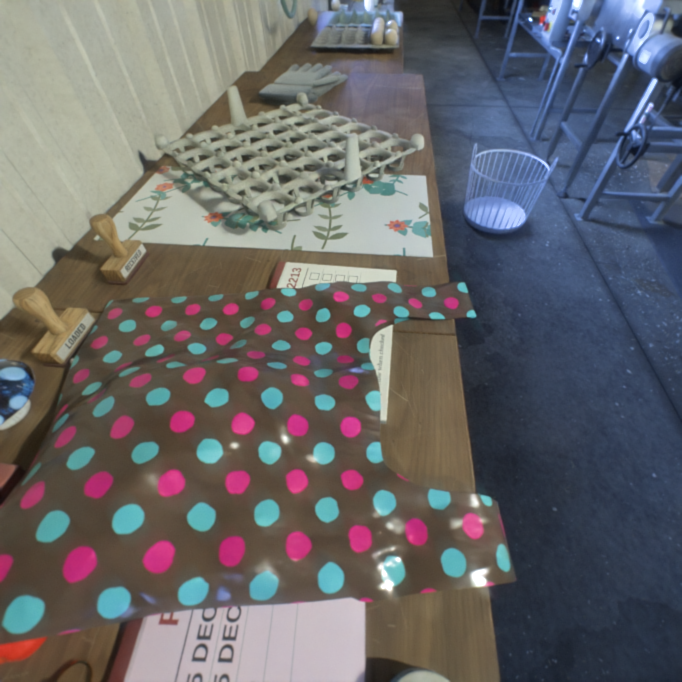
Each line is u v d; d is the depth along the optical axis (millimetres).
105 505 211
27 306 307
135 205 529
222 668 202
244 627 213
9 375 290
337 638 210
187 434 245
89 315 366
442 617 220
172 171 598
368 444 276
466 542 242
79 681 203
